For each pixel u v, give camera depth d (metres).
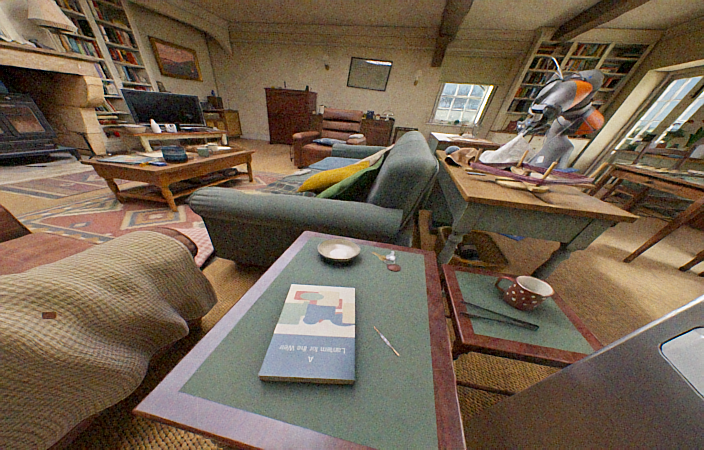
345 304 0.443
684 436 0.222
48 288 0.391
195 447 0.595
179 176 1.737
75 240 0.800
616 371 0.300
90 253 0.488
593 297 1.258
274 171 3.172
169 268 0.572
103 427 0.617
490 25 3.607
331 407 0.304
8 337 0.336
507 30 3.716
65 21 2.256
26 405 0.378
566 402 0.351
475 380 0.804
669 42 3.261
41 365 0.372
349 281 0.534
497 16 3.288
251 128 5.754
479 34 3.863
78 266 0.449
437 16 3.448
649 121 3.548
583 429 0.314
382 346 0.390
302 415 0.294
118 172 1.645
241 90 5.247
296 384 0.326
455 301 0.640
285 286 0.503
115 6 3.072
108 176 1.691
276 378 0.322
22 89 2.725
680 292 1.359
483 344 0.522
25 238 0.765
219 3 3.630
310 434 0.278
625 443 0.264
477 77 4.194
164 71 4.143
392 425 0.292
